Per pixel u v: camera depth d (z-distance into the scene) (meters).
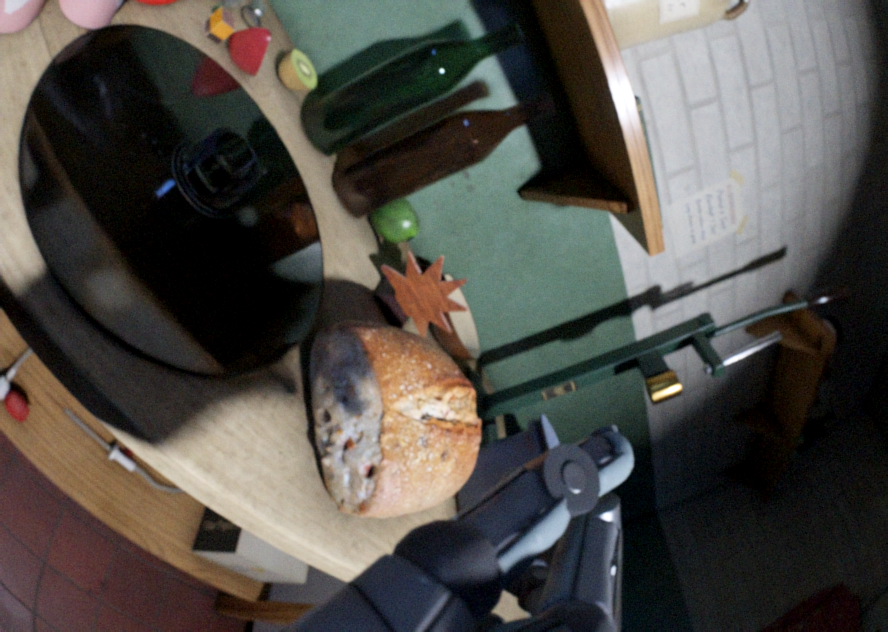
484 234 0.705
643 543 1.381
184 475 0.171
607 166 0.513
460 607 0.059
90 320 0.141
